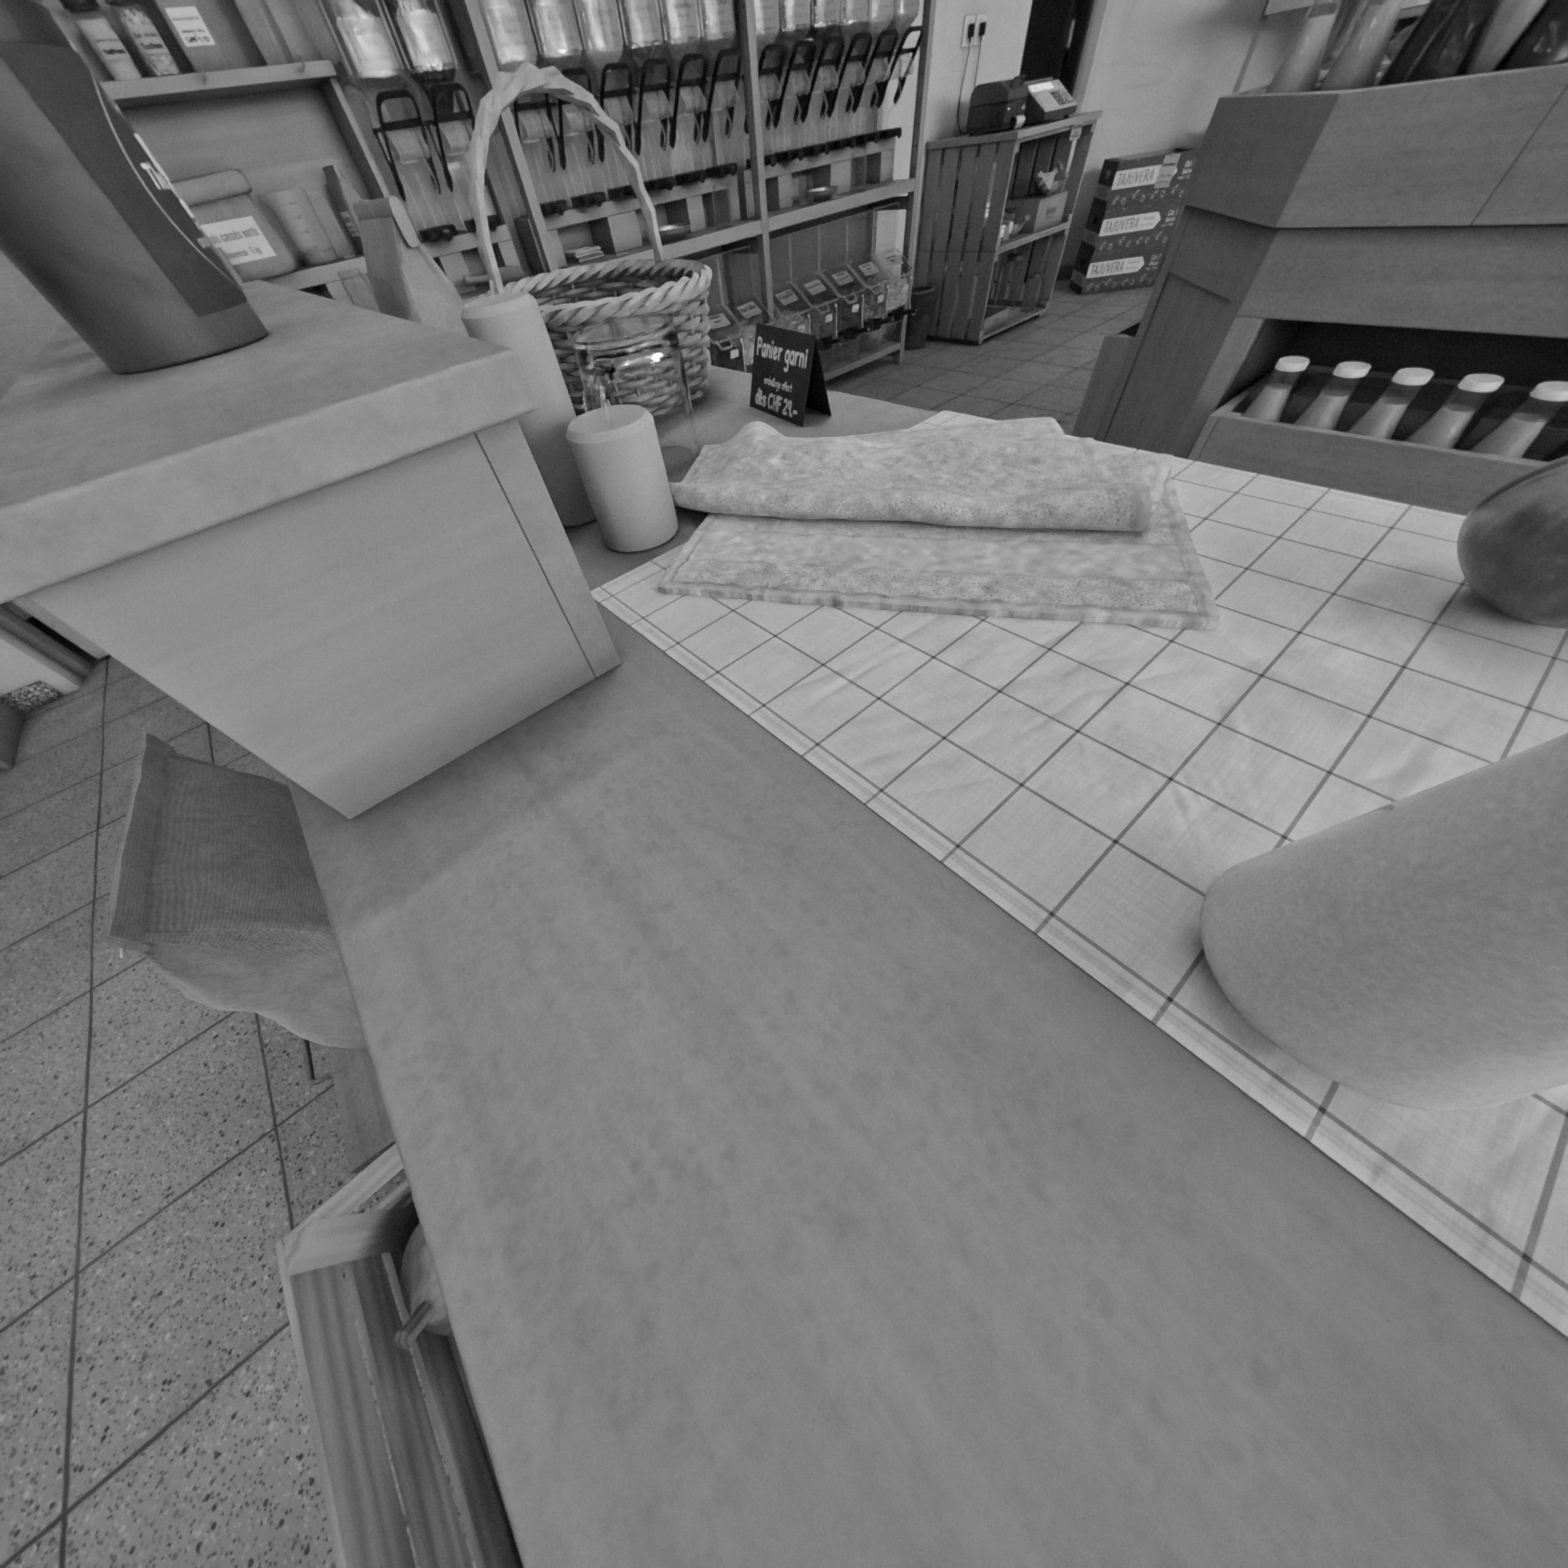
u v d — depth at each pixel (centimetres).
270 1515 61.0
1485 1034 10.2
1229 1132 13.6
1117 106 309.2
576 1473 11.4
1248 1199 12.8
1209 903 15.6
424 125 150.2
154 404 18.6
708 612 31.0
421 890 21.3
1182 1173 13.2
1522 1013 9.6
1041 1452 10.8
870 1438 11.2
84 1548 61.1
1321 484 103.3
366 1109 76.3
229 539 16.3
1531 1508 9.8
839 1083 15.3
